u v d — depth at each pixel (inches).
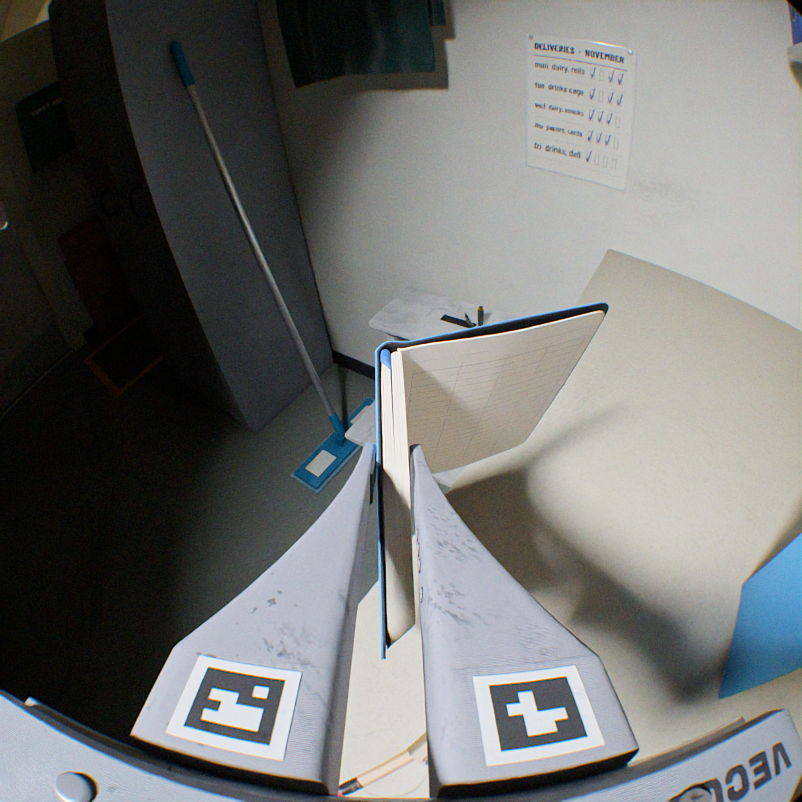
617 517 15.19
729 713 8.42
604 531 14.89
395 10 22.82
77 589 43.47
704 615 11.52
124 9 19.49
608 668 11.23
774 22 8.31
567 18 19.15
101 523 51.03
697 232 24.72
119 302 89.30
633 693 10.34
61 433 65.35
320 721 1.99
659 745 8.63
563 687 2.15
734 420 17.35
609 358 21.42
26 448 63.70
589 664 2.32
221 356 49.74
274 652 2.49
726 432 16.96
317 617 2.91
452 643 2.67
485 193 34.83
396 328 40.66
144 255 44.14
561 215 31.80
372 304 54.57
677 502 15.07
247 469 55.88
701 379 19.57
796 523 12.67
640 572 13.42
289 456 56.76
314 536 4.09
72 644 37.66
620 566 13.77
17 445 64.66
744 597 11.08
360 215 45.52
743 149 17.81
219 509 51.75
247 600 3.02
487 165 32.72
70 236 71.82
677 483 15.68
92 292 81.86
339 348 66.01
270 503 51.84
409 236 43.56
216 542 48.40
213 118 34.77
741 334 21.82
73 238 72.24
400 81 31.00
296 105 38.98
